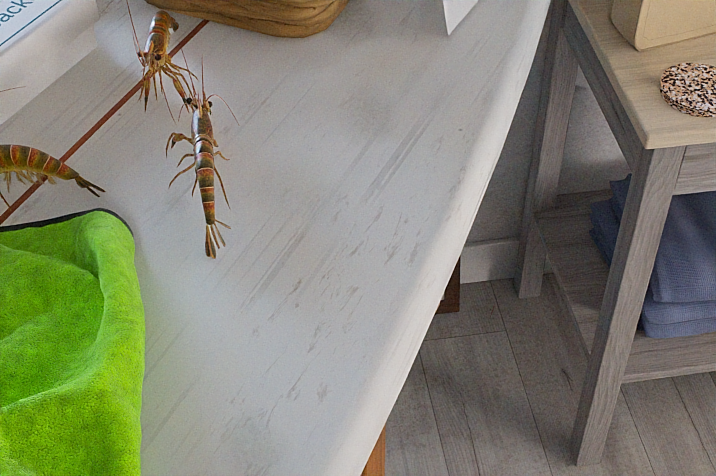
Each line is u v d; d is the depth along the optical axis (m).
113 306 0.535
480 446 1.976
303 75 0.715
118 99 0.698
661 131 1.369
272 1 0.713
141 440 0.515
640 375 1.784
